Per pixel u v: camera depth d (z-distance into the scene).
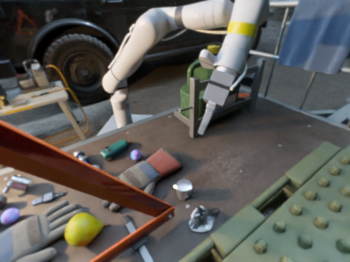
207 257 0.373
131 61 0.720
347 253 0.322
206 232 0.439
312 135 0.719
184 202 0.507
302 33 0.749
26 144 0.198
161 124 0.830
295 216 0.376
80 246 0.399
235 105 0.820
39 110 2.345
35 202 0.520
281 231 0.349
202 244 0.345
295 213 0.378
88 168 0.258
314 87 2.550
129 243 0.394
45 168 0.222
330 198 0.406
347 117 0.972
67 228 0.401
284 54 0.833
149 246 0.419
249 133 0.748
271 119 0.825
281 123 0.796
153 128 0.807
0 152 0.188
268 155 0.641
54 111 2.306
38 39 1.871
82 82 2.303
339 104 2.137
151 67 3.628
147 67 3.640
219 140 0.720
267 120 0.820
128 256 0.404
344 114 0.995
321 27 0.697
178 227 0.452
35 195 0.546
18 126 2.050
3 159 0.193
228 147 0.685
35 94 1.543
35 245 0.408
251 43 0.450
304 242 0.326
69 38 1.966
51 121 2.109
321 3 0.675
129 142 0.717
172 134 0.766
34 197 0.541
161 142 0.726
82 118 2.134
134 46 0.653
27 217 0.490
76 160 0.242
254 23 0.429
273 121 0.811
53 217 0.462
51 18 1.923
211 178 0.571
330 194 0.414
